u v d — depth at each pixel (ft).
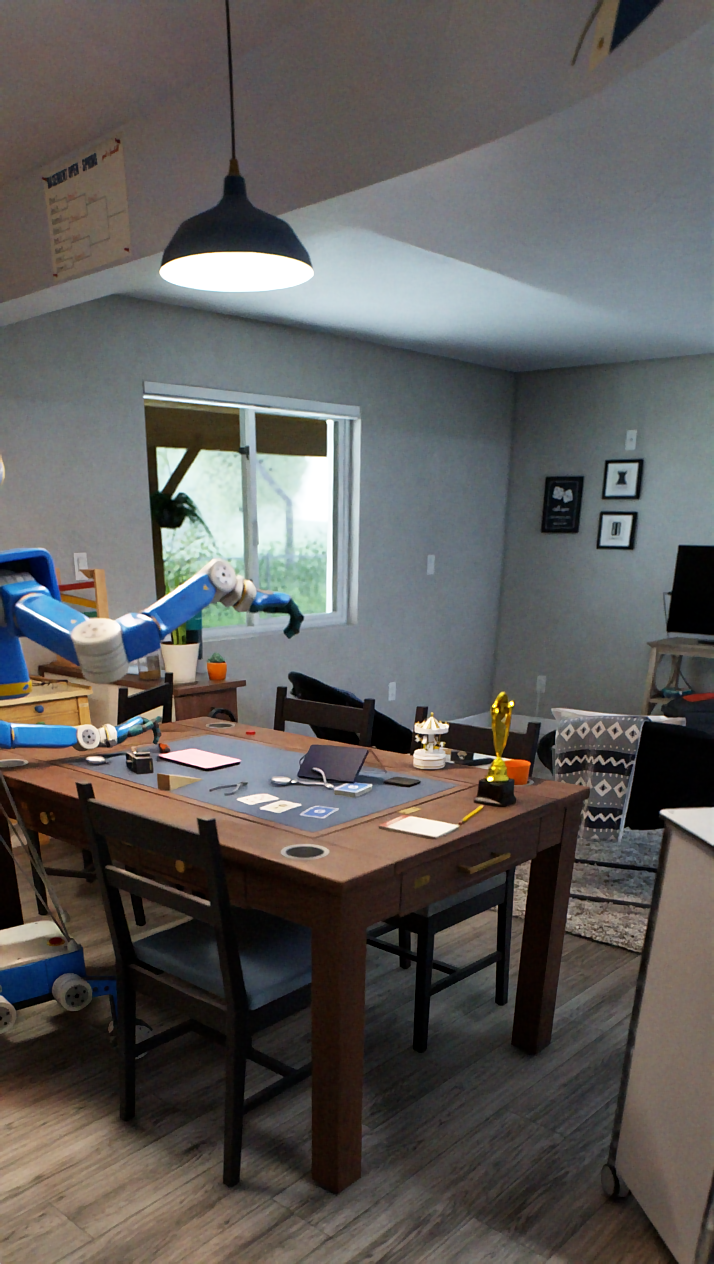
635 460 18.628
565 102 5.709
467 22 5.993
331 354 16.031
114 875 6.655
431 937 8.153
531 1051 8.613
